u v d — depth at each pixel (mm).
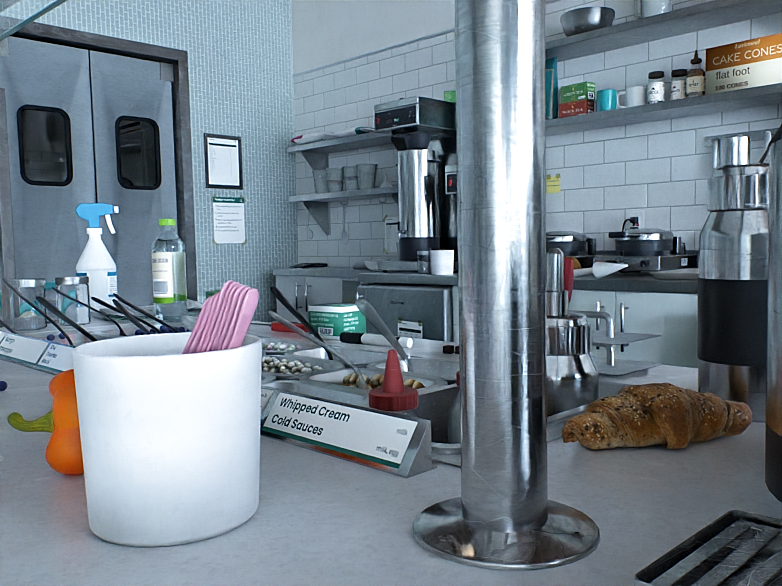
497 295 386
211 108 4416
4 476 539
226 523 419
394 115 3438
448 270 3189
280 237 4801
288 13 4786
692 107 2802
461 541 391
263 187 4695
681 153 3046
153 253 1560
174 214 4342
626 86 3197
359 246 4473
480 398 394
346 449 561
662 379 853
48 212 3846
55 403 529
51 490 505
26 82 3752
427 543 394
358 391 792
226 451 415
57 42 3859
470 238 392
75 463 522
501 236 384
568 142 3414
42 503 480
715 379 664
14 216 3732
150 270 4249
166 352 493
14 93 3715
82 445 420
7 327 1243
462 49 389
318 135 4302
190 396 399
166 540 403
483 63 380
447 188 3289
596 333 966
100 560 390
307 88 4730
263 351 1105
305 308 4336
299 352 1098
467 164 391
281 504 467
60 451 520
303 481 511
